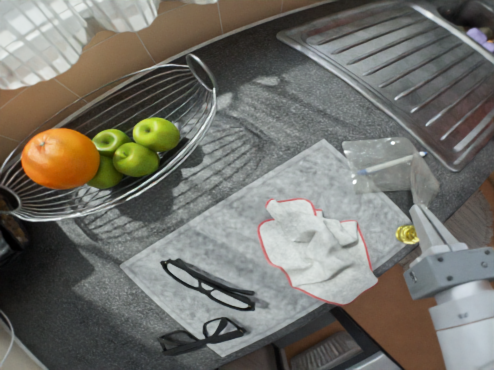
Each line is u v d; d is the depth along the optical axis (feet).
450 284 0.538
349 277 1.029
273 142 1.212
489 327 0.394
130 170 0.986
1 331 0.944
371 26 1.425
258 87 1.276
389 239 1.103
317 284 1.040
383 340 3.601
